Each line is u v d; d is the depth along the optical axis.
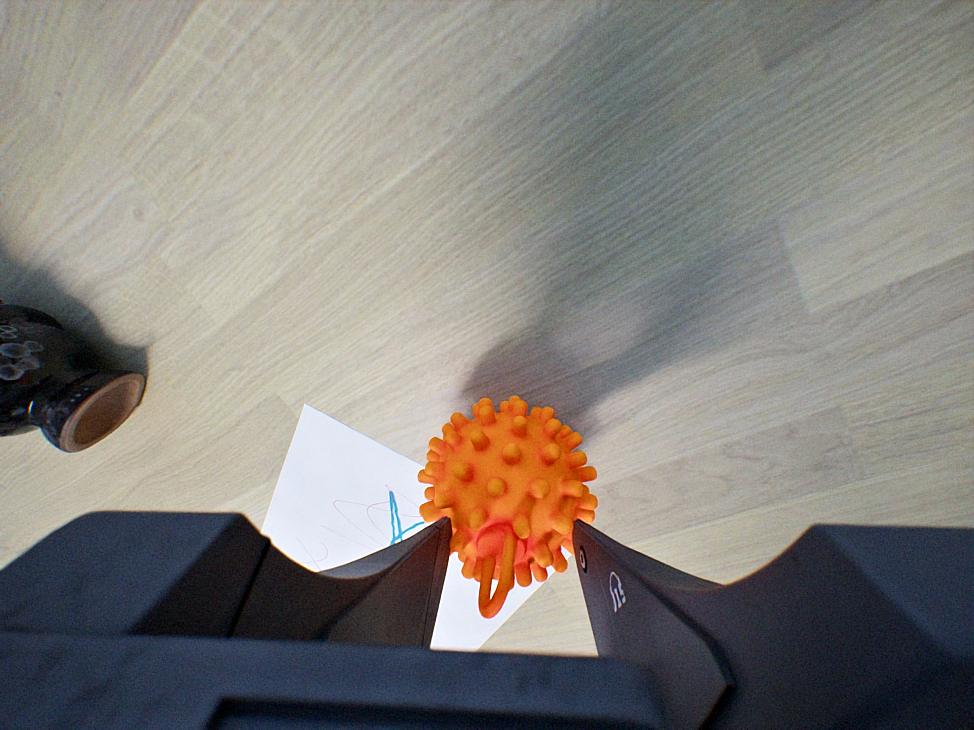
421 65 0.146
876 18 0.121
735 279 0.159
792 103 0.133
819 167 0.139
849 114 0.132
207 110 0.166
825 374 0.168
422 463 0.229
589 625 0.264
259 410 0.233
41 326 0.204
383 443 0.227
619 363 0.182
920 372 0.162
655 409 0.189
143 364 0.233
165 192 0.185
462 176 0.160
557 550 0.144
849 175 0.138
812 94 0.131
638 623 0.072
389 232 0.175
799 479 0.191
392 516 0.251
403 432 0.221
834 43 0.125
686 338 0.172
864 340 0.160
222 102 0.164
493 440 0.145
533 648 0.285
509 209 0.162
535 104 0.145
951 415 0.167
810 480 0.191
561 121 0.146
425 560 0.099
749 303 0.162
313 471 0.246
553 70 0.140
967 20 0.118
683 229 0.154
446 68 0.145
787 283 0.156
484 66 0.143
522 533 0.123
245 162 0.172
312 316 0.199
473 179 0.159
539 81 0.142
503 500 0.133
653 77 0.136
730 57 0.131
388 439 0.225
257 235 0.186
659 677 0.063
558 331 0.181
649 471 0.204
